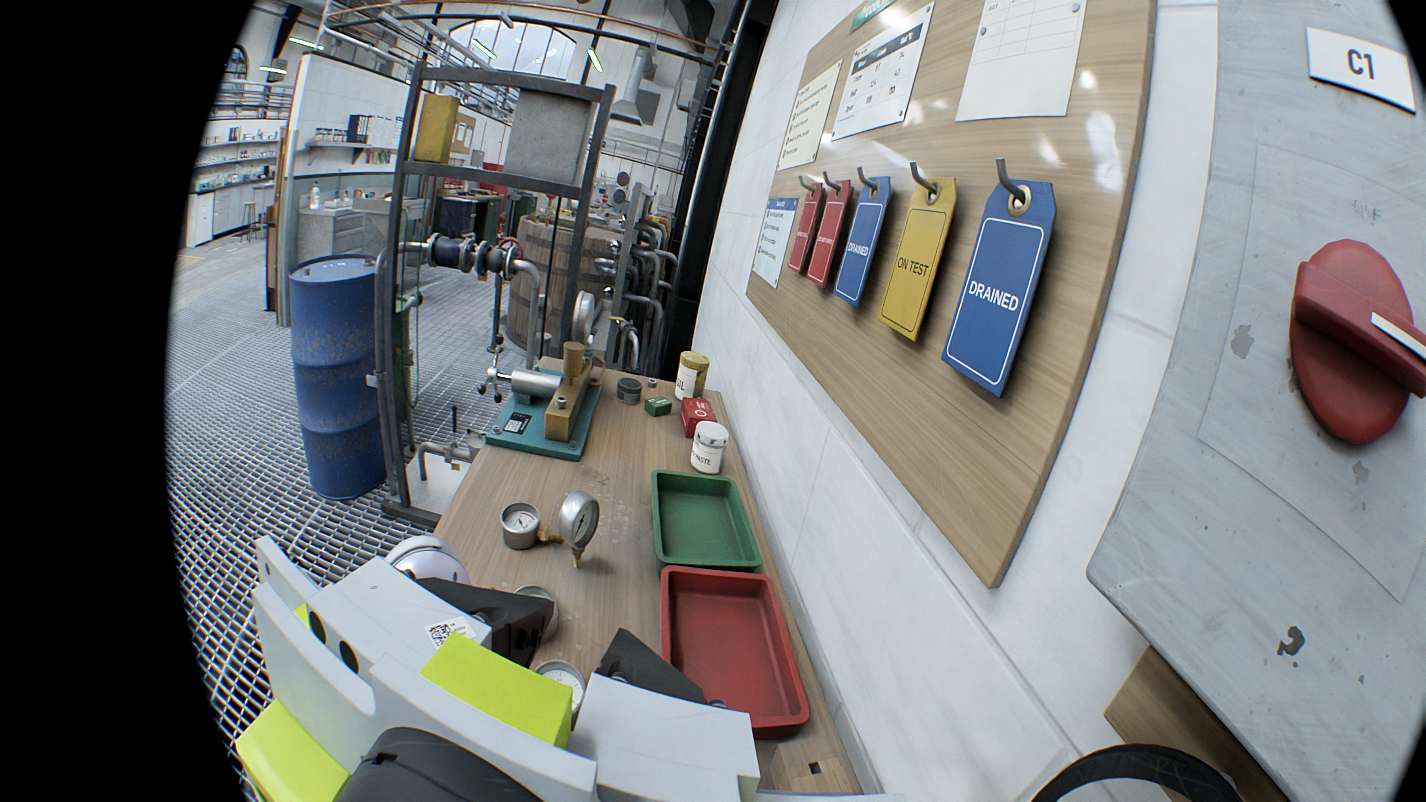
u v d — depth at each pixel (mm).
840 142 641
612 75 10488
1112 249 213
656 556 508
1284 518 64
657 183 12448
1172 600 97
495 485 512
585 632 399
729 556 615
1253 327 79
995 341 281
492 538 432
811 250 693
